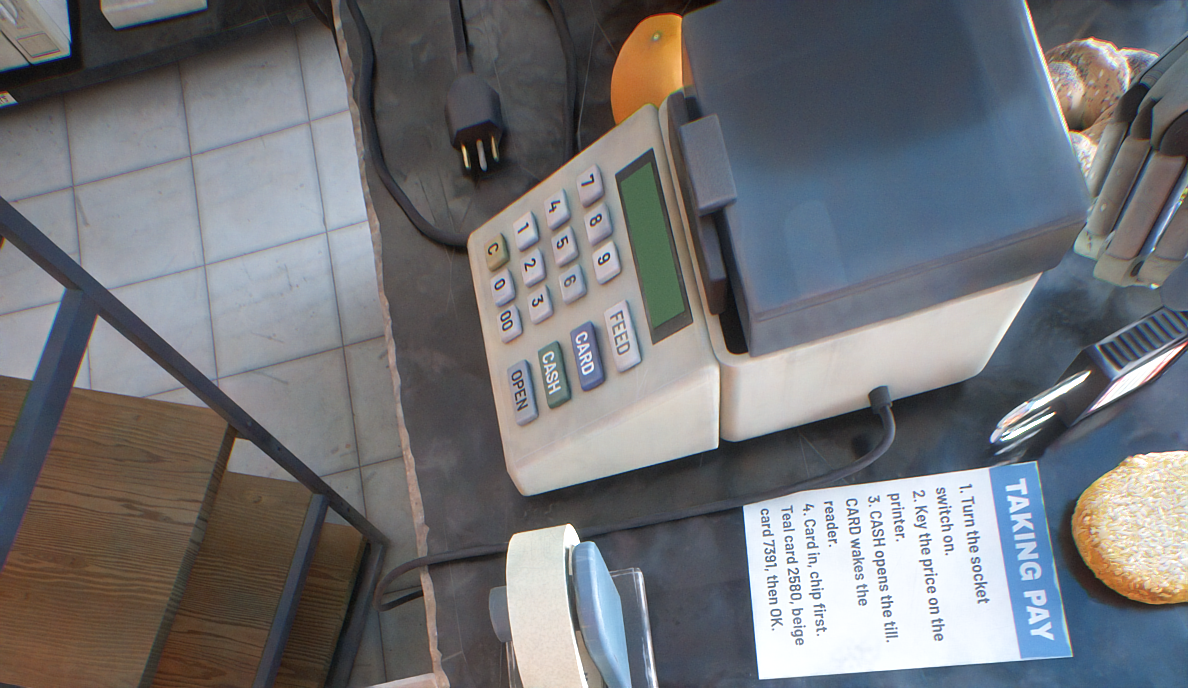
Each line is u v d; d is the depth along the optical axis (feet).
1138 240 0.979
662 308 1.107
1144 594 1.097
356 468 5.232
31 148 6.337
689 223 1.098
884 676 1.167
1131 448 1.179
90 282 2.741
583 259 1.199
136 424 3.647
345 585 4.810
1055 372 1.225
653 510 1.296
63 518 3.598
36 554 3.578
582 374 1.152
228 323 5.681
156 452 3.595
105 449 3.645
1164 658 1.107
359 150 1.583
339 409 5.360
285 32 6.155
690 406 1.131
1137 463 1.128
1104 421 1.195
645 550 1.282
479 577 1.326
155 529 3.503
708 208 1.004
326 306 5.566
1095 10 1.346
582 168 1.221
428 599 1.343
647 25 1.305
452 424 1.404
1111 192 0.994
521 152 1.505
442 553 1.322
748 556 1.244
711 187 1.004
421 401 1.426
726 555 1.255
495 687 1.276
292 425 5.398
